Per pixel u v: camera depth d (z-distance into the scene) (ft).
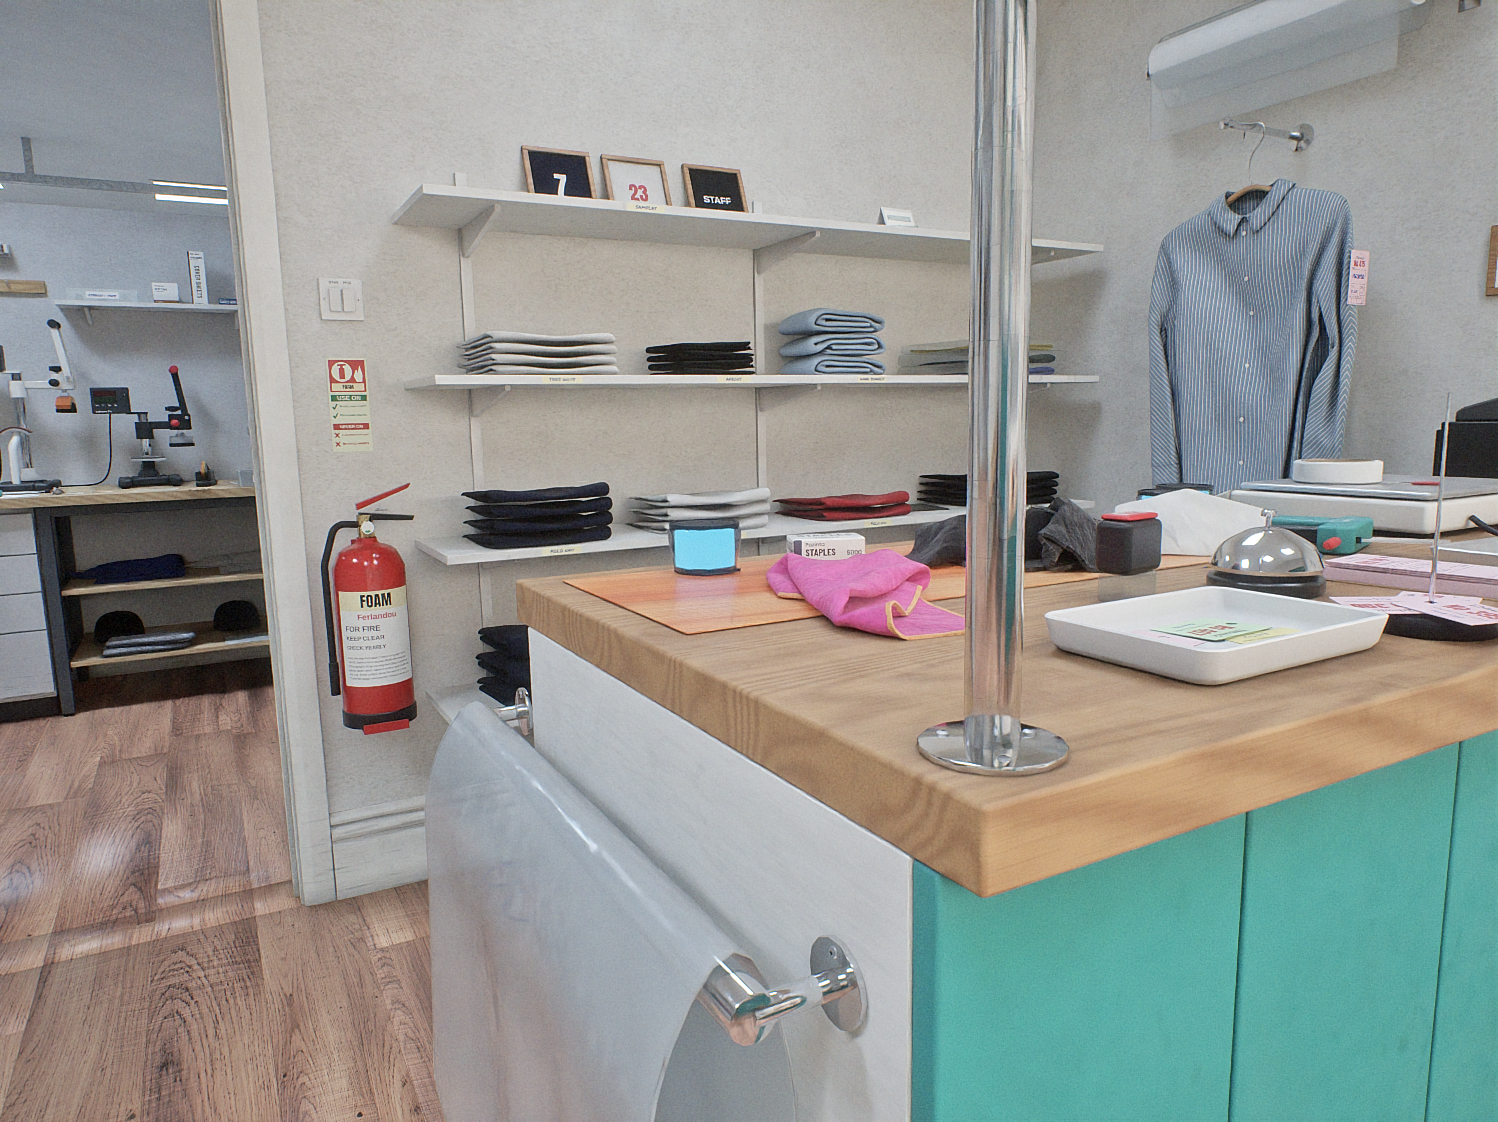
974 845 1.228
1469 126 6.435
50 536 11.772
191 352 14.070
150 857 8.107
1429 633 1.990
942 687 1.724
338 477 7.019
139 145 19.205
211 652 14.607
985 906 1.352
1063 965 1.445
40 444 13.353
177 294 13.521
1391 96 6.826
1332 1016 1.826
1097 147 9.015
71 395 13.453
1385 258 6.955
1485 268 6.429
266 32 6.474
